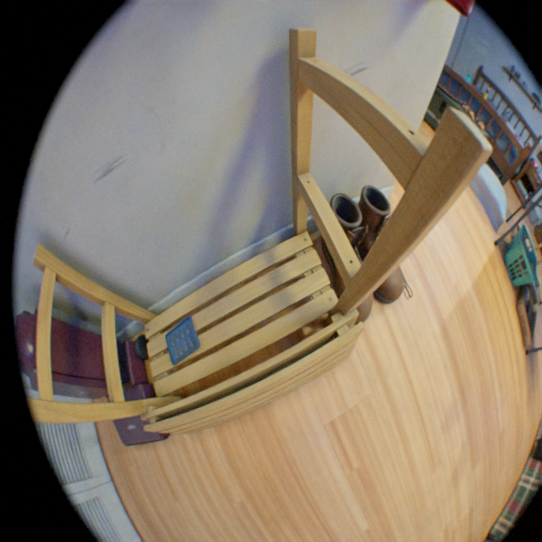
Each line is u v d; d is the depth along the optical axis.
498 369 0.493
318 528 0.361
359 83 0.124
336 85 0.131
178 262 0.433
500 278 0.645
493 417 0.419
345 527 0.358
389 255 0.170
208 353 0.542
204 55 0.123
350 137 0.379
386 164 0.128
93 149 0.095
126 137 0.135
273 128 0.288
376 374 0.531
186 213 0.335
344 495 0.407
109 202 0.180
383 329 0.573
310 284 0.496
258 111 0.245
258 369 0.343
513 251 0.576
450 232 0.706
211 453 0.442
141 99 0.112
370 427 0.481
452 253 0.670
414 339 0.561
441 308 0.593
